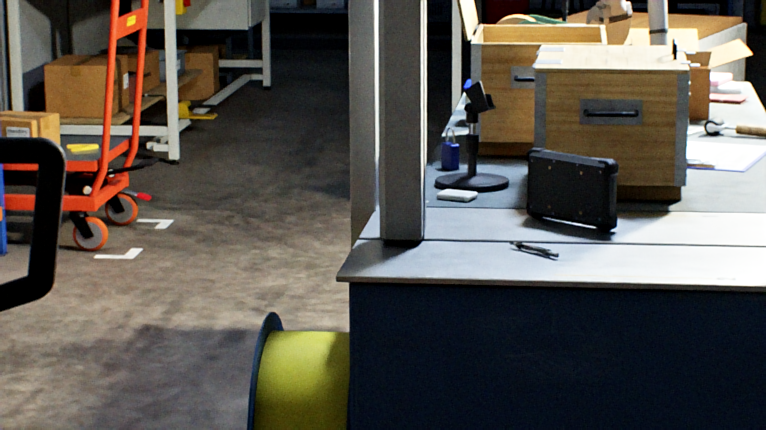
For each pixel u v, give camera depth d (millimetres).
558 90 3576
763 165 4016
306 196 7573
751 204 3613
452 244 3285
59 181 1851
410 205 3258
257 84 10764
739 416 3051
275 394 3269
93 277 6250
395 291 3070
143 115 9656
